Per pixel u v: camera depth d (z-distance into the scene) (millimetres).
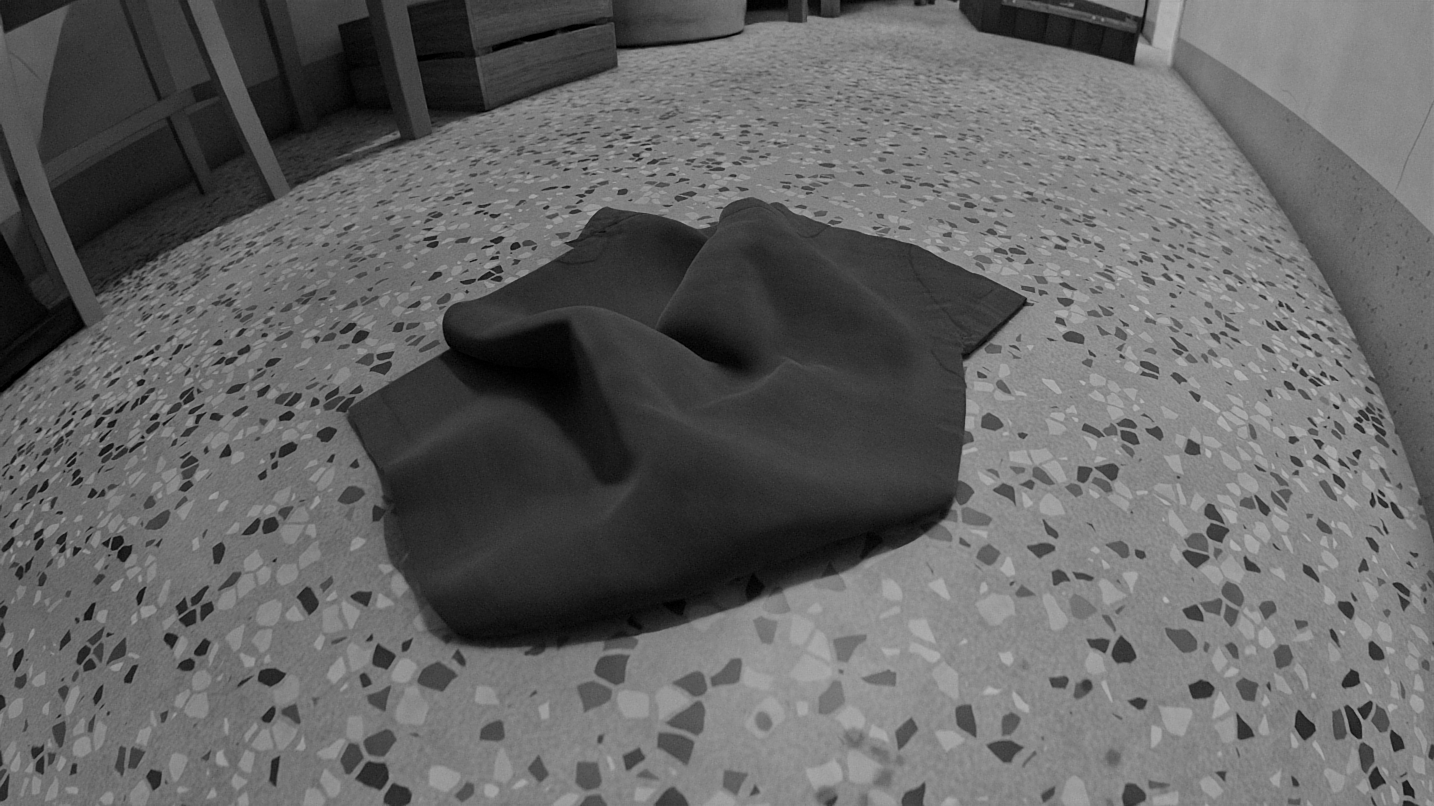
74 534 225
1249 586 185
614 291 356
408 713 175
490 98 771
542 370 304
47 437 291
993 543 218
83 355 376
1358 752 119
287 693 176
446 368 311
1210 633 174
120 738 148
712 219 439
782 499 205
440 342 337
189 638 188
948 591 205
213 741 157
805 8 1389
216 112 790
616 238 379
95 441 285
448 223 470
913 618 198
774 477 210
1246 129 690
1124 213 460
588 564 195
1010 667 179
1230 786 129
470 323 295
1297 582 180
